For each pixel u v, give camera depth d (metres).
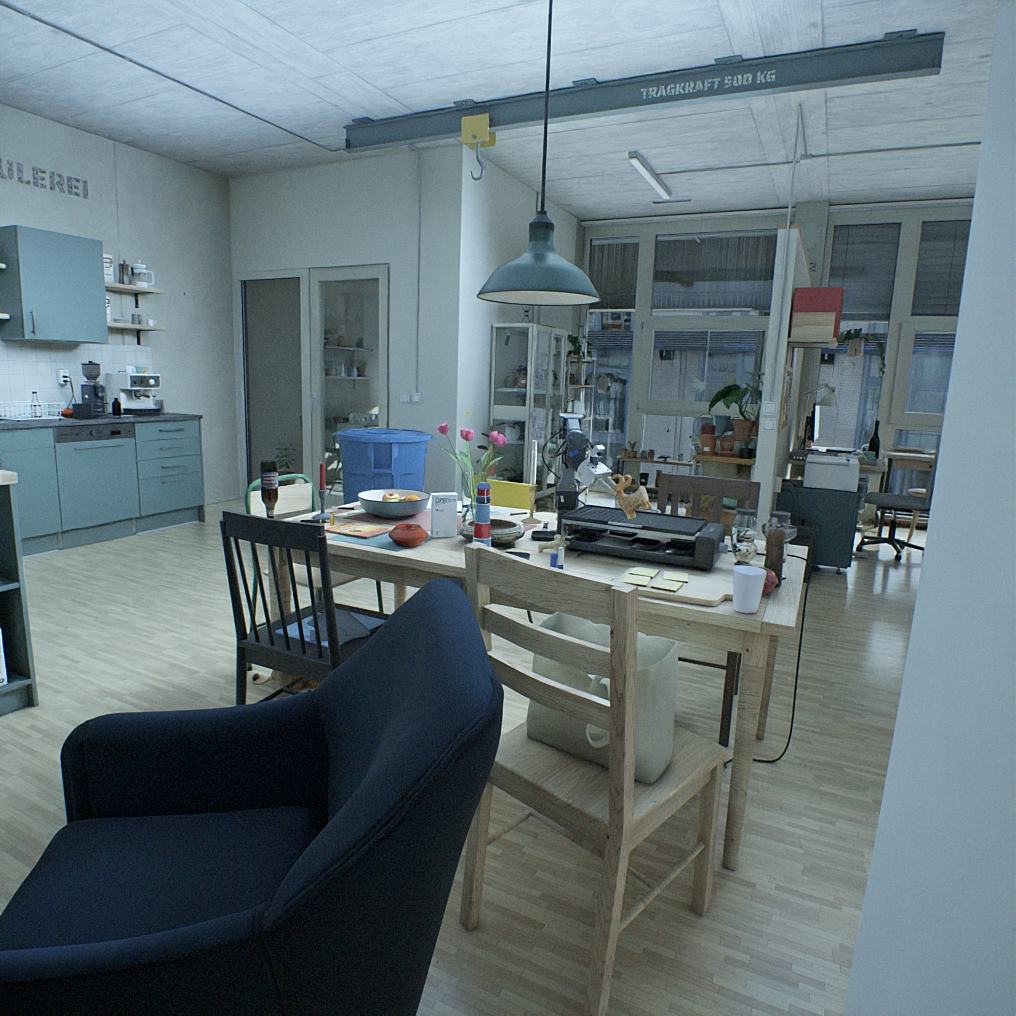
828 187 5.708
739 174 5.476
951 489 0.321
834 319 4.133
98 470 4.705
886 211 6.152
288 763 1.390
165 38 3.467
